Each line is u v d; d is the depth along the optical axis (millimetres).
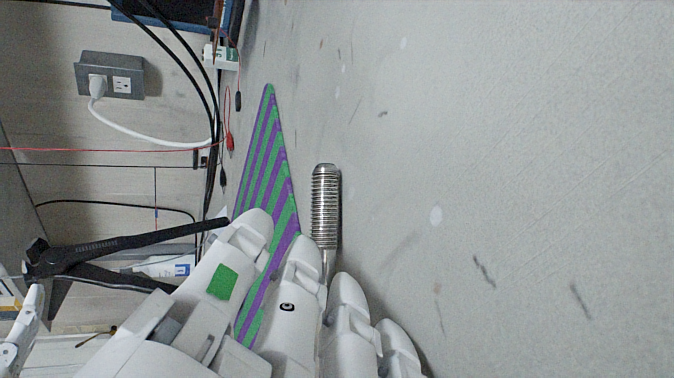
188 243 1246
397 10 151
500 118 103
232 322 74
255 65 407
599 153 77
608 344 74
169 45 682
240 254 95
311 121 240
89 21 608
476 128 111
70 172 873
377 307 162
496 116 104
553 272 87
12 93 671
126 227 1099
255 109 400
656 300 66
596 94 78
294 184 270
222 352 60
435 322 126
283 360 74
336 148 204
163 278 1404
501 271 102
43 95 694
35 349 2325
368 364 94
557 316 86
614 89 74
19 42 600
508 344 98
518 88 97
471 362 110
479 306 108
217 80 689
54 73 665
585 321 79
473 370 110
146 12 482
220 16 368
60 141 793
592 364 77
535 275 92
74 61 657
